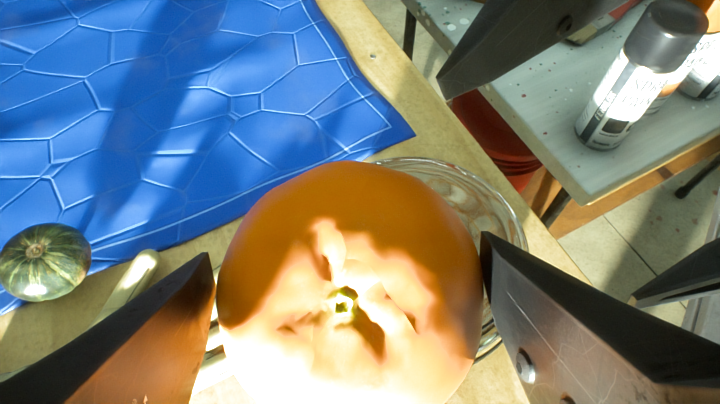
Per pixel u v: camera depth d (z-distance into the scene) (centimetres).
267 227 9.7
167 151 53.9
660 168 123.3
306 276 9.2
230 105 57.4
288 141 54.7
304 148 54.2
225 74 59.5
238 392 41.4
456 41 76.9
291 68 60.4
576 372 7.7
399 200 9.8
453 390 10.4
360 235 9.2
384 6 194.7
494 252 10.3
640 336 6.9
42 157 53.7
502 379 41.9
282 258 9.3
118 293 43.6
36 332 44.1
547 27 13.9
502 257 9.8
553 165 66.8
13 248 41.5
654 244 141.6
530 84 72.2
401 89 58.6
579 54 75.3
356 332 9.1
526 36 13.5
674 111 69.5
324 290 9.2
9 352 43.2
